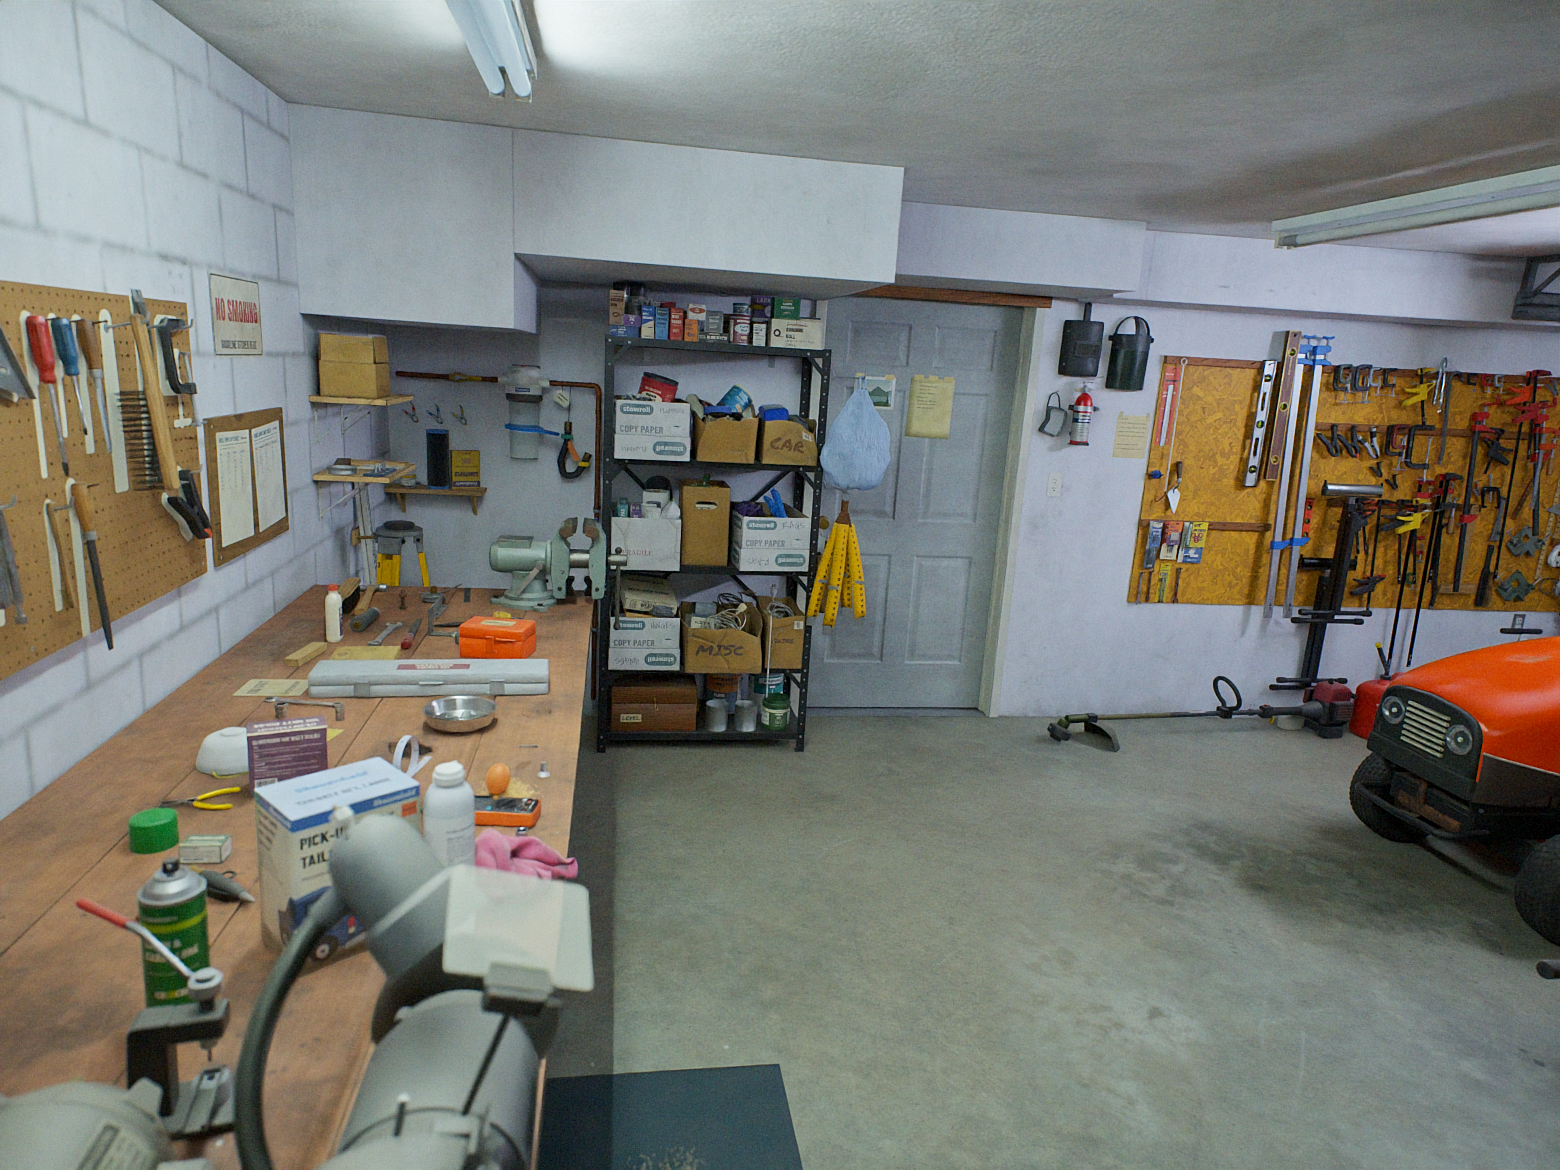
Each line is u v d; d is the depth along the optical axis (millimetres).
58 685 1783
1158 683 5162
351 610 2945
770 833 3647
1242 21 1810
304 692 2251
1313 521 5070
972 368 4724
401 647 2594
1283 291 4414
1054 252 4011
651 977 2767
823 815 3820
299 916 1241
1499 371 5049
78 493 1752
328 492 3393
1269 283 4395
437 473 4226
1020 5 1784
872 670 4997
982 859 3555
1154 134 2637
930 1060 2508
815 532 4208
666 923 3031
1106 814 3993
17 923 1345
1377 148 2679
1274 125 2495
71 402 1758
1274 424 4831
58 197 1760
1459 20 1768
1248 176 3095
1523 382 5049
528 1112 842
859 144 2941
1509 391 5070
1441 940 3239
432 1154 693
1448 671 3497
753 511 4369
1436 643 5367
